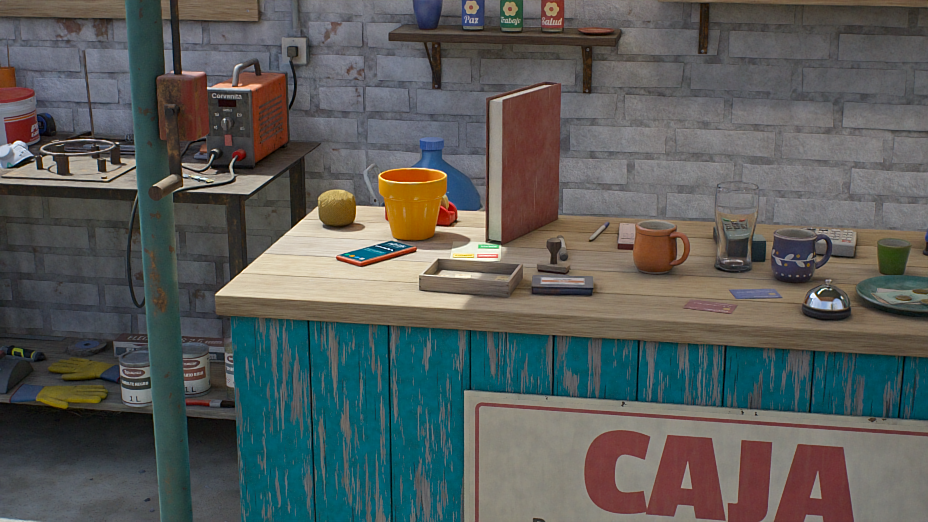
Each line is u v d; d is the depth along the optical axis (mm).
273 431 2622
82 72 4210
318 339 2552
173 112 2334
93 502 3736
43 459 3999
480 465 2558
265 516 2676
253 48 4094
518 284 2602
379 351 2537
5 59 4240
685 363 2439
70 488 3817
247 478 2660
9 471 3921
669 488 2504
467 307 2471
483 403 2522
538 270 2680
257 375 2595
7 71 4160
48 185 3590
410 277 2644
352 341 2541
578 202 4044
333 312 2511
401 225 2876
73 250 4383
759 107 3876
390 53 4025
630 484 2515
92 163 3807
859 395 2399
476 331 2492
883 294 2512
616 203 4024
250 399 2611
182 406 2554
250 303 2535
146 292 2484
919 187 3858
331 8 4016
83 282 4407
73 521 3629
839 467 2436
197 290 4344
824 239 2622
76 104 4243
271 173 3717
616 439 2496
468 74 3997
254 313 2539
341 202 2962
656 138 3952
